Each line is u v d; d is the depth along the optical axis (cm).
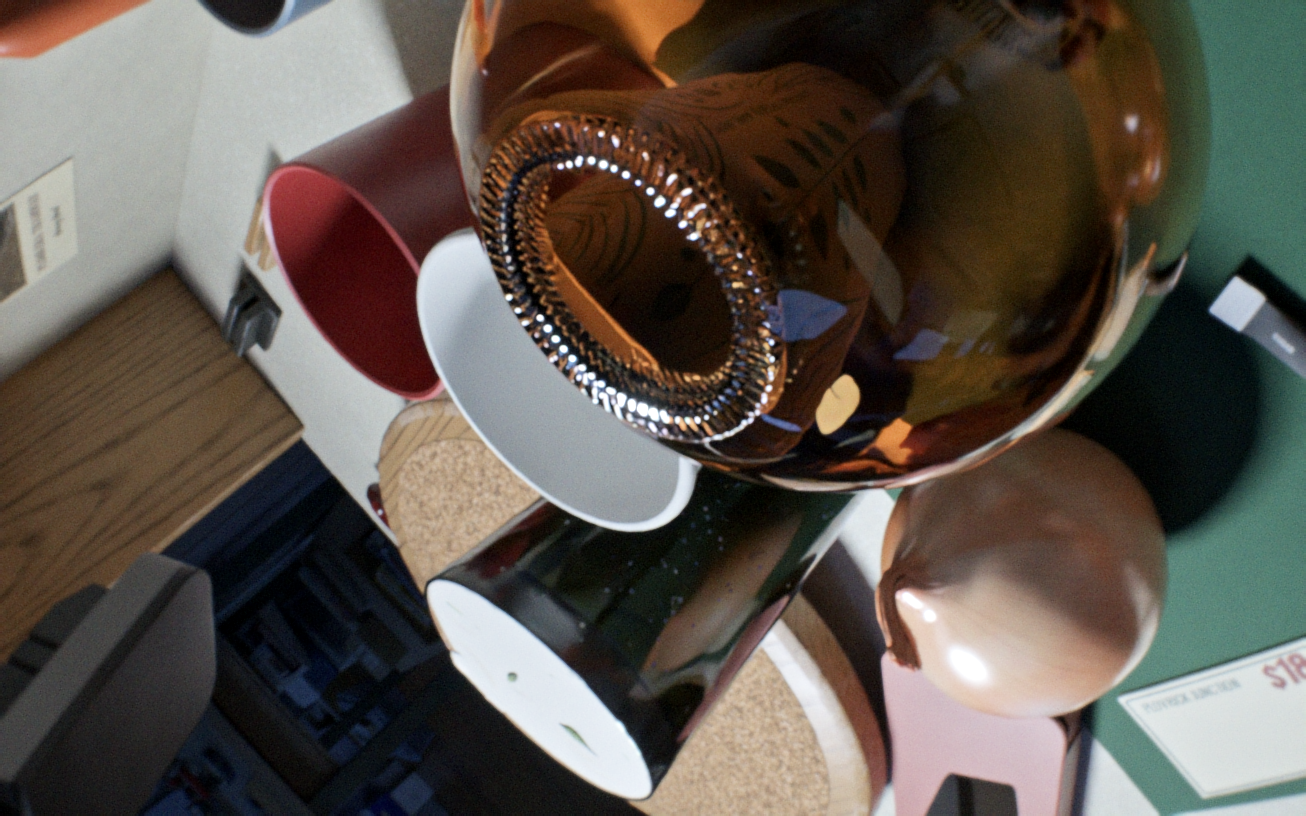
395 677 333.5
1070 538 25.8
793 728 44.0
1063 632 25.7
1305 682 29.5
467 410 28.1
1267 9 20.4
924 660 28.5
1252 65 21.4
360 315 40.8
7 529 57.8
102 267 59.7
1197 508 29.2
